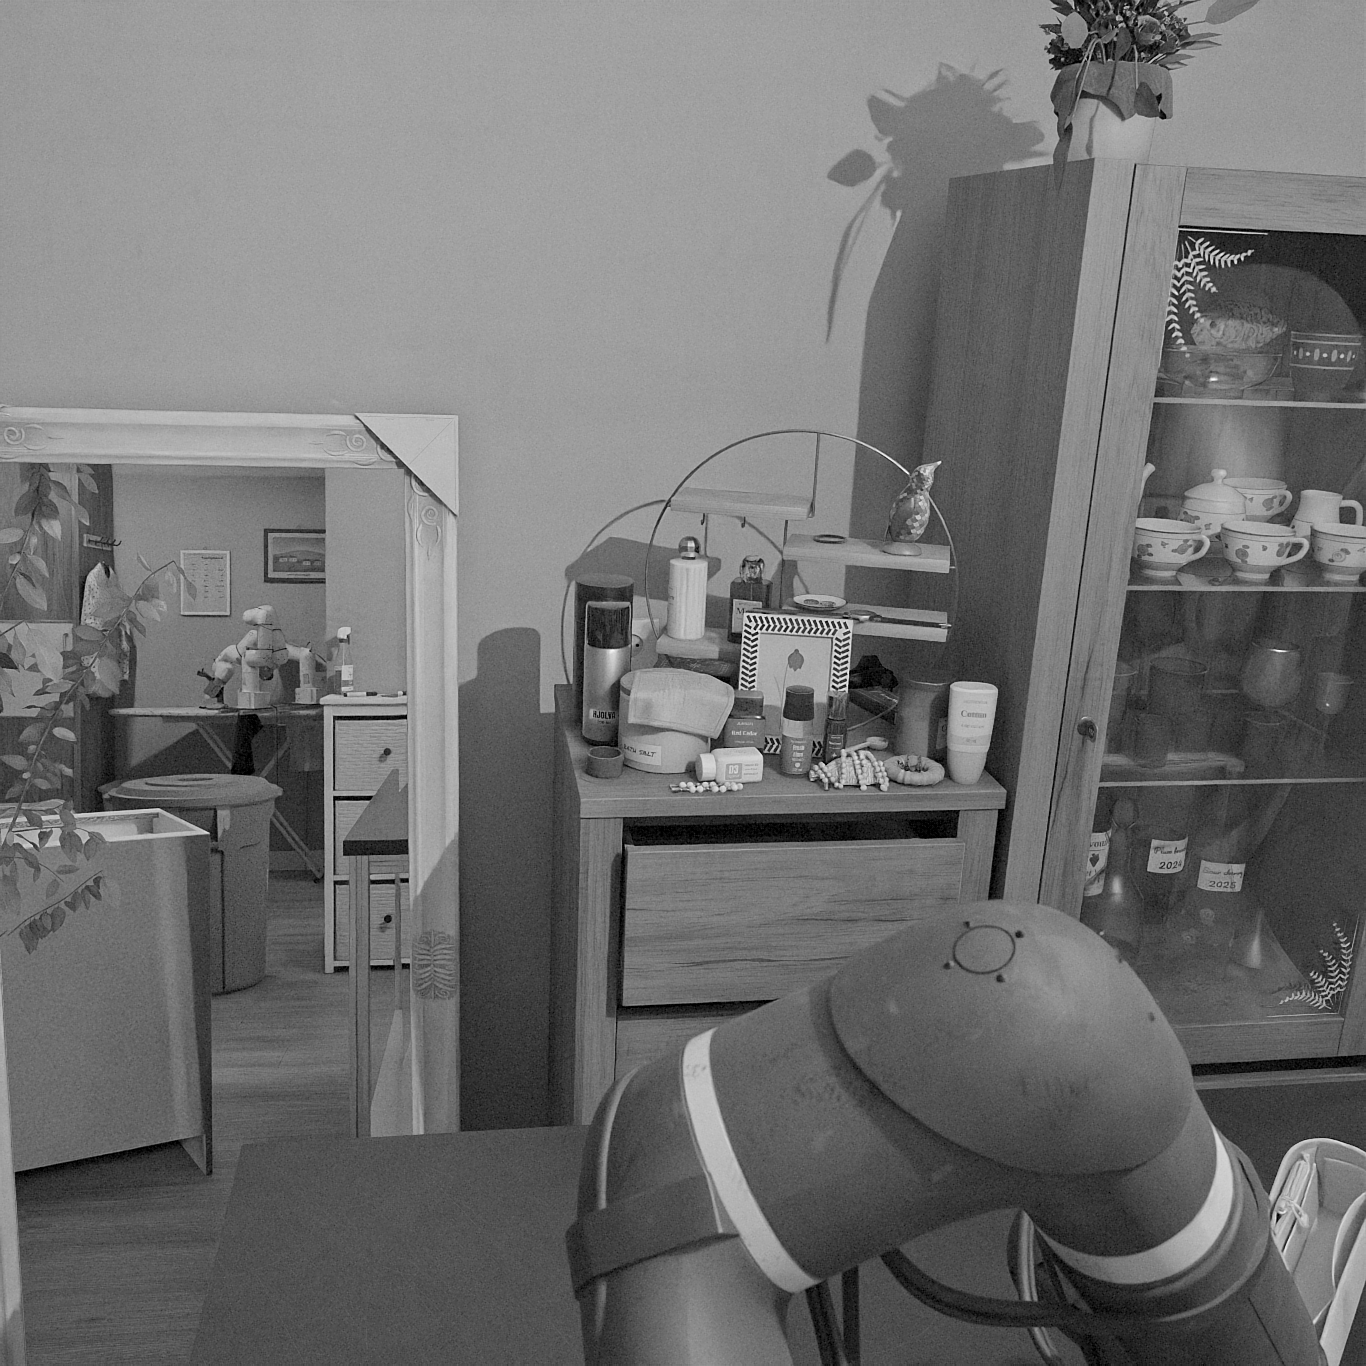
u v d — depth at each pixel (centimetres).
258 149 181.1
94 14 173.6
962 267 176.5
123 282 183.3
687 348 197.6
